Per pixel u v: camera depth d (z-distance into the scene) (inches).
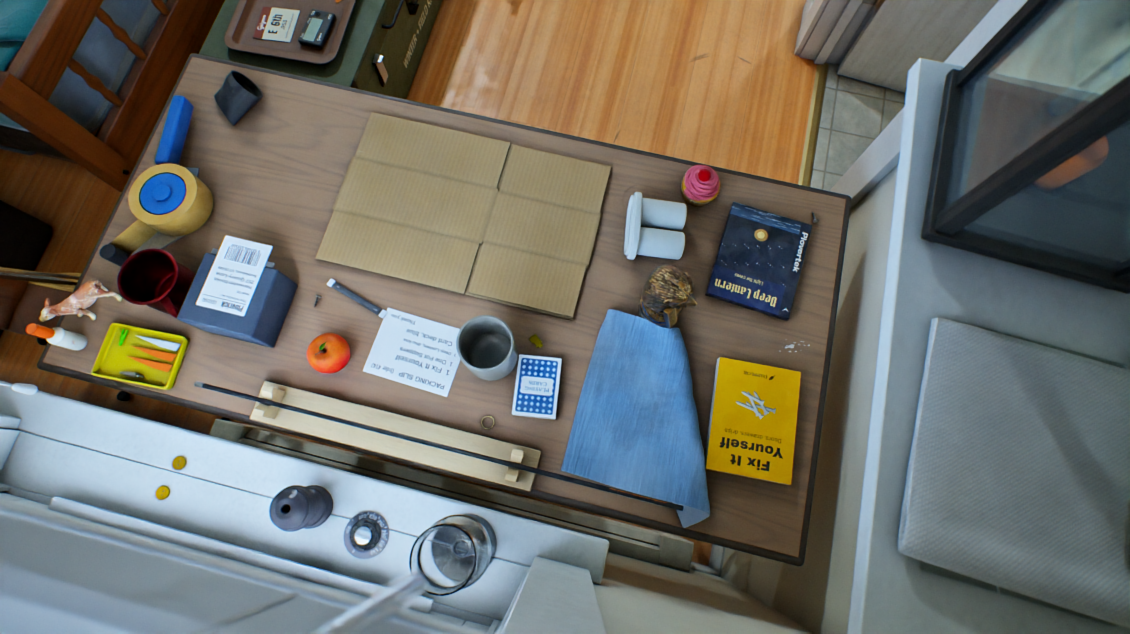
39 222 69.49
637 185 40.64
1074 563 16.20
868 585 16.45
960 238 18.45
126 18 61.08
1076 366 17.67
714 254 39.28
